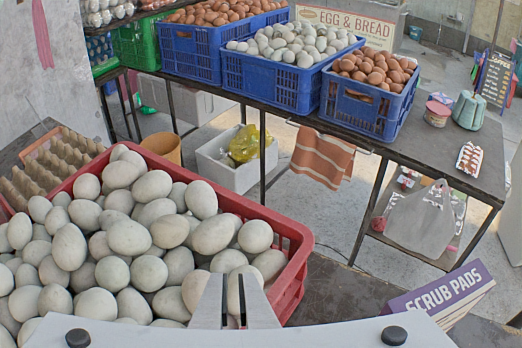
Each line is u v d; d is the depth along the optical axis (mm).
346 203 1907
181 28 1254
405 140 1056
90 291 268
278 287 349
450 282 298
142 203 457
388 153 1030
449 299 281
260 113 1292
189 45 1298
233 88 1280
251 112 2717
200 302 111
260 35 1258
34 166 673
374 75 932
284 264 395
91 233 485
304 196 1953
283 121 2608
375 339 59
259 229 401
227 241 385
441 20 4651
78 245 317
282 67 1072
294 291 423
